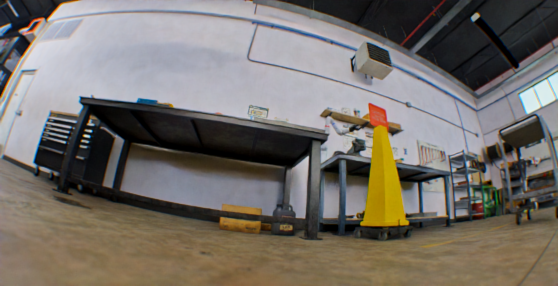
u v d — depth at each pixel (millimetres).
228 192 2485
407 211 3173
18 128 1442
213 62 2993
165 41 2861
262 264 572
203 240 854
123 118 1608
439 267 455
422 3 3129
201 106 2720
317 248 1002
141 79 2548
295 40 3644
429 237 1308
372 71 3435
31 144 1552
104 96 2275
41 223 248
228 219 1564
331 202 2835
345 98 3507
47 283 96
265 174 2695
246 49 3252
